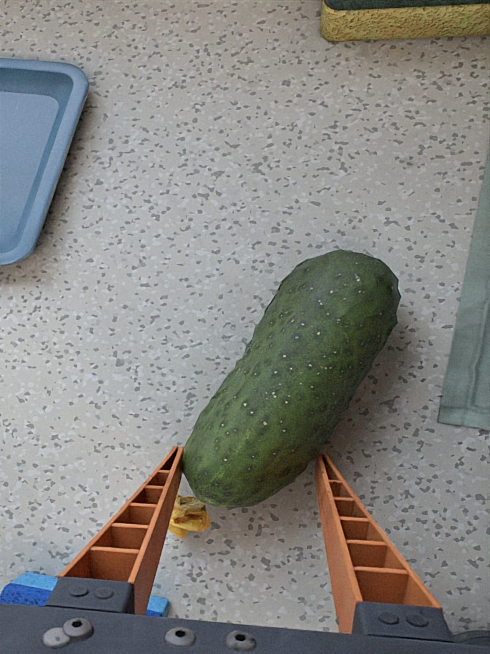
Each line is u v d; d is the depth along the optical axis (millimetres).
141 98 314
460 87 291
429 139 288
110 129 313
